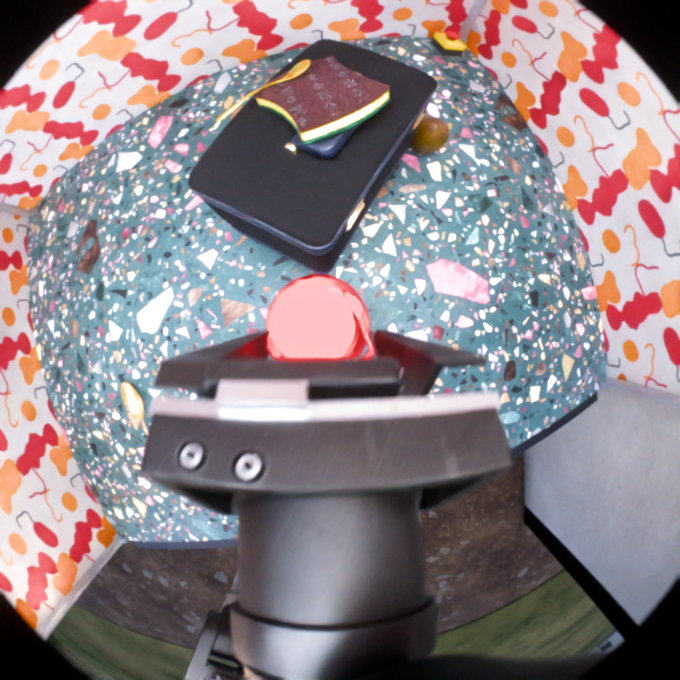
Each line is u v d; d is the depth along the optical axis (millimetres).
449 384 536
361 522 59
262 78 473
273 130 278
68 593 232
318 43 263
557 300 526
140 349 521
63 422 532
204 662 112
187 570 1470
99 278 506
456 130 492
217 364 76
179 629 1577
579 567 734
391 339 139
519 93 435
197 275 512
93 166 477
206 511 553
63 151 388
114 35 157
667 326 294
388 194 505
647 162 198
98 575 1517
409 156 498
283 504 63
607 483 663
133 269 507
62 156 402
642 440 488
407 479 62
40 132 255
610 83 152
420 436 69
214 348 107
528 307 526
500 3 200
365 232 511
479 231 513
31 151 280
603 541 605
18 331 442
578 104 286
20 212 419
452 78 476
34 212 477
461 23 369
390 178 502
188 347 522
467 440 68
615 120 216
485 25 322
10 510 219
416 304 523
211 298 516
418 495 76
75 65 158
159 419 68
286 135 279
